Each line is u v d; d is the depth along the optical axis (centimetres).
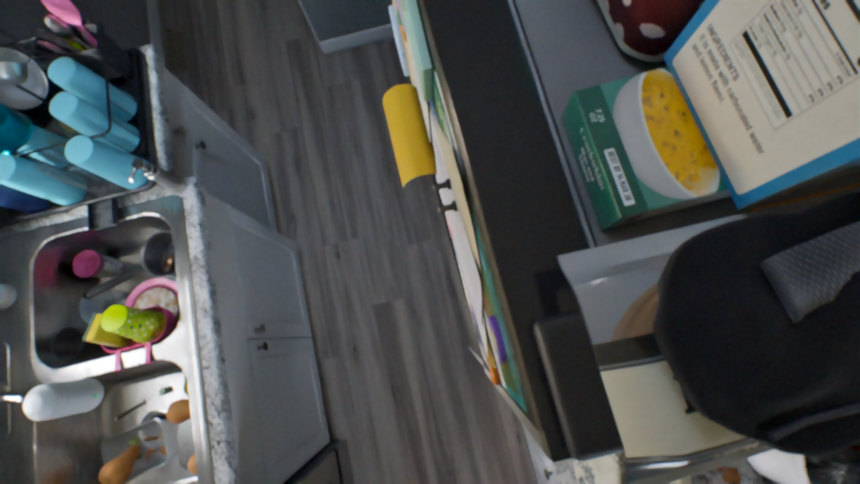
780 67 18.9
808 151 18.8
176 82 136.5
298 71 222.6
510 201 26.9
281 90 220.8
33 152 99.8
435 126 43.5
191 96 144.1
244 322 126.2
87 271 121.2
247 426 113.8
